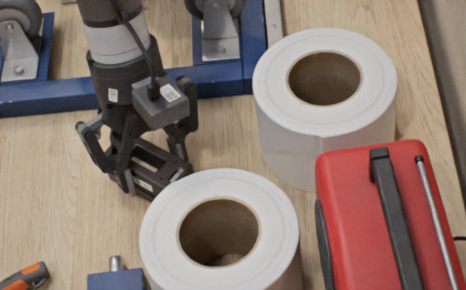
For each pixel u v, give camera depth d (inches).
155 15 50.12
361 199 34.66
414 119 44.21
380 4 49.04
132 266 40.79
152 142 44.87
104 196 43.21
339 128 39.00
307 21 48.77
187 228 37.65
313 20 48.78
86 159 44.63
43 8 51.34
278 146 40.84
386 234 33.64
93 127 39.67
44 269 39.90
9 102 45.80
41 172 44.41
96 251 41.43
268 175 43.06
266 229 36.30
